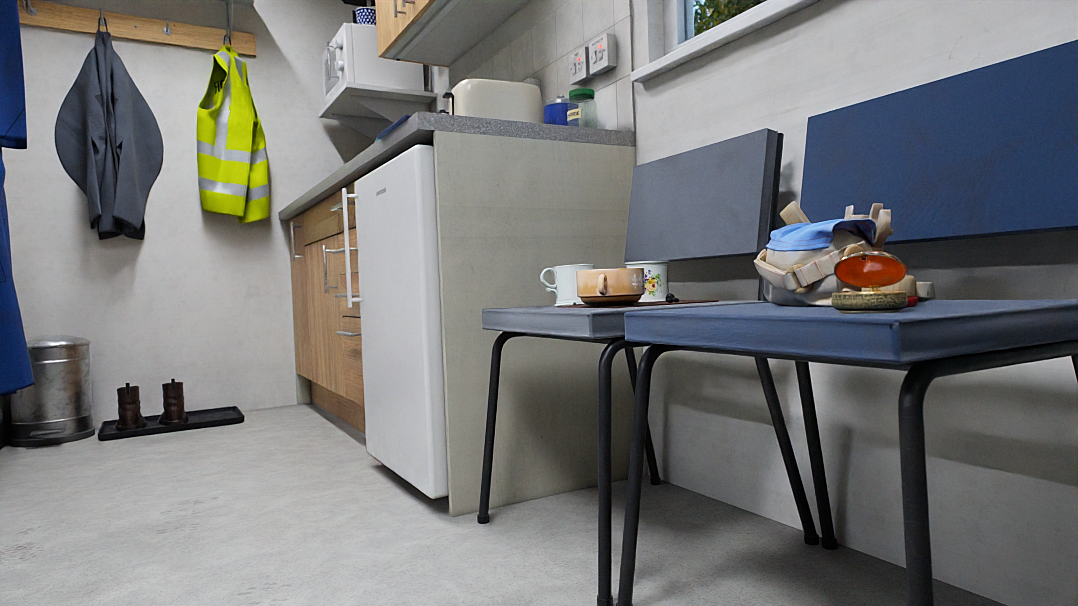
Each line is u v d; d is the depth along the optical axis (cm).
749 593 111.7
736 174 135.1
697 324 89.5
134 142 288.1
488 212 158.0
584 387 171.0
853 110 115.0
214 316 306.3
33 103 275.6
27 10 273.1
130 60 291.3
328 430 257.9
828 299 93.1
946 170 100.0
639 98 177.0
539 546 134.6
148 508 171.6
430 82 291.0
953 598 108.5
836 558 124.4
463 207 154.9
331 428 261.4
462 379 154.8
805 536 131.4
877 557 124.3
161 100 296.6
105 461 224.8
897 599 108.5
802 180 122.2
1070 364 97.3
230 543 144.3
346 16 334.9
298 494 176.9
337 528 150.0
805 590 112.2
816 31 130.2
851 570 119.3
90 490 191.0
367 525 151.0
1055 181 88.4
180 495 181.4
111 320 287.8
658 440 176.6
